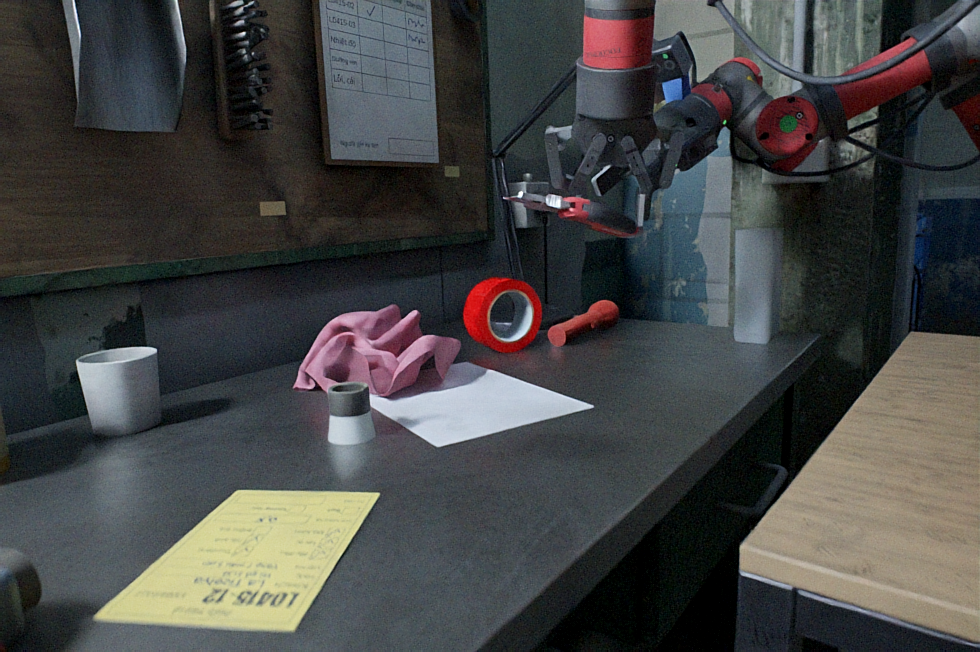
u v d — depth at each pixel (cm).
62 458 53.4
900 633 31.8
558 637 153.2
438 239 105.1
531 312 86.3
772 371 71.1
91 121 60.4
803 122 68.8
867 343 133.1
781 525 38.3
